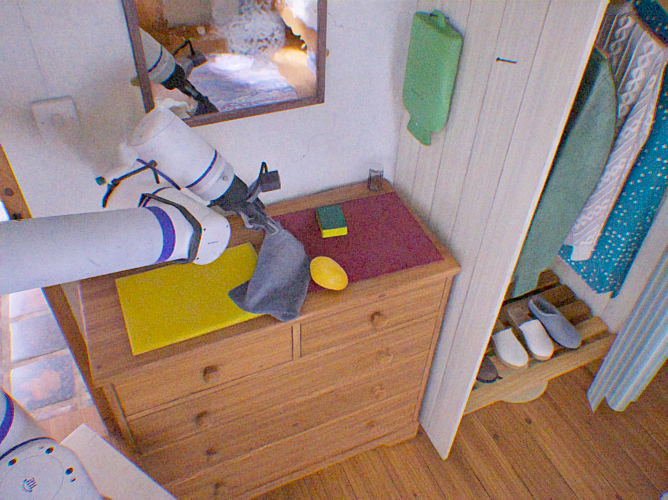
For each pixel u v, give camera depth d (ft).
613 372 6.190
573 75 3.414
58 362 7.511
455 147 4.774
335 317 4.670
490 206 4.528
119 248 2.782
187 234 3.152
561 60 3.471
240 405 4.915
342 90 5.034
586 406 7.298
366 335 5.044
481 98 4.285
